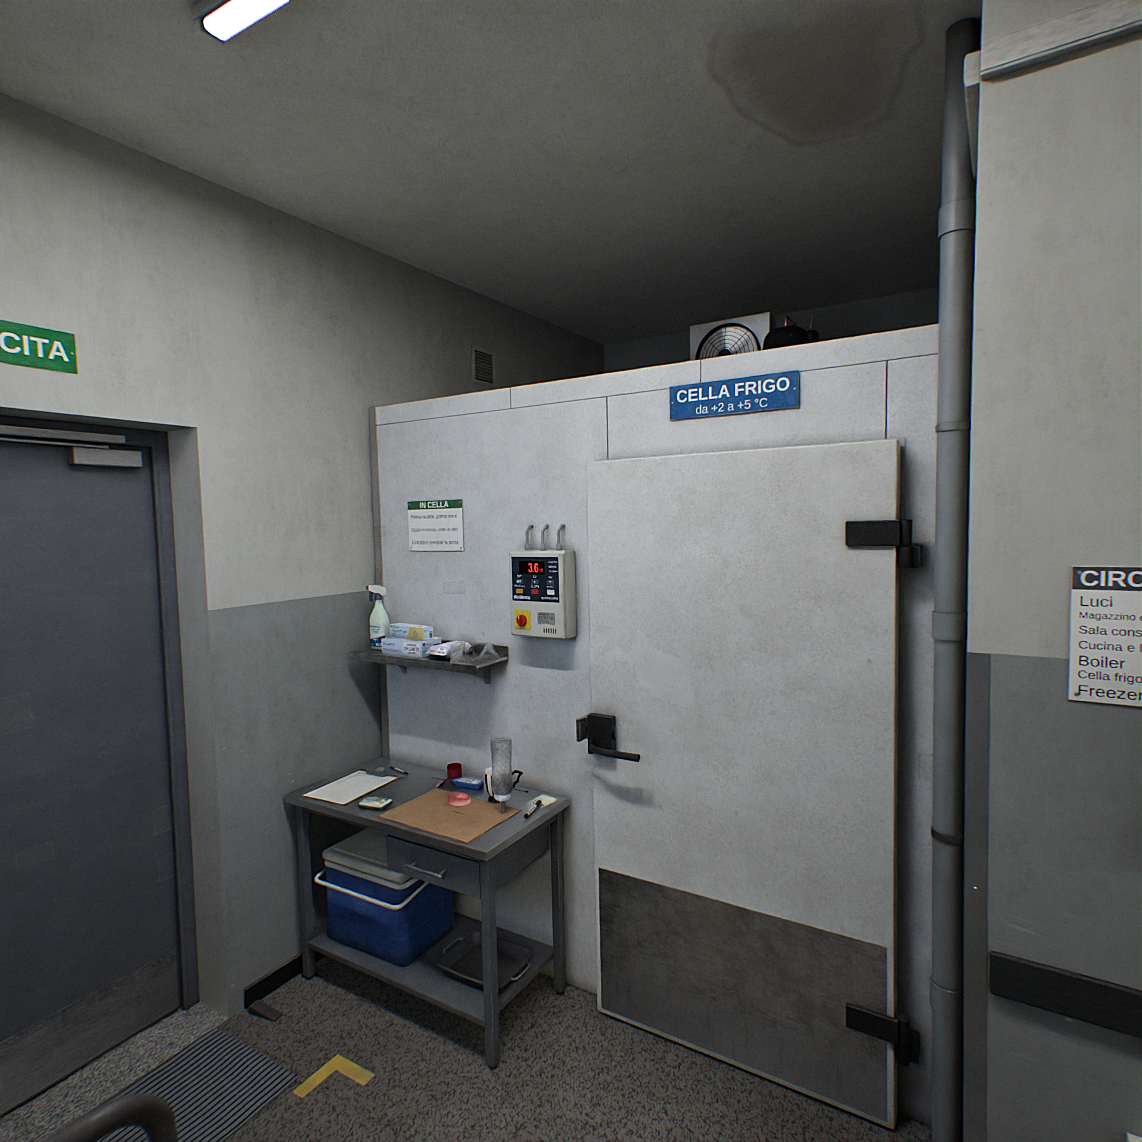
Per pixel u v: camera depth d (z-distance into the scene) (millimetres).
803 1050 2186
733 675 2218
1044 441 1377
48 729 2281
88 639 2373
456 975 2529
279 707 2763
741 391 2221
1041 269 1362
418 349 3379
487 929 2296
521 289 3709
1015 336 1390
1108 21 1268
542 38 1797
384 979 2572
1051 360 1363
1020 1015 1469
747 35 1805
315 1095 2251
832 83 2014
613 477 2390
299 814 2766
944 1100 1969
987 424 1424
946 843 1918
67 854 2335
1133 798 1345
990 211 1398
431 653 2745
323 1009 2642
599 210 2787
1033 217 1363
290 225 2772
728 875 2275
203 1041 2489
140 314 2303
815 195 2707
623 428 2456
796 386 2133
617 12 1712
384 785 2820
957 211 1800
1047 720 1406
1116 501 1326
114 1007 2469
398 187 2564
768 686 2163
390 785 2824
